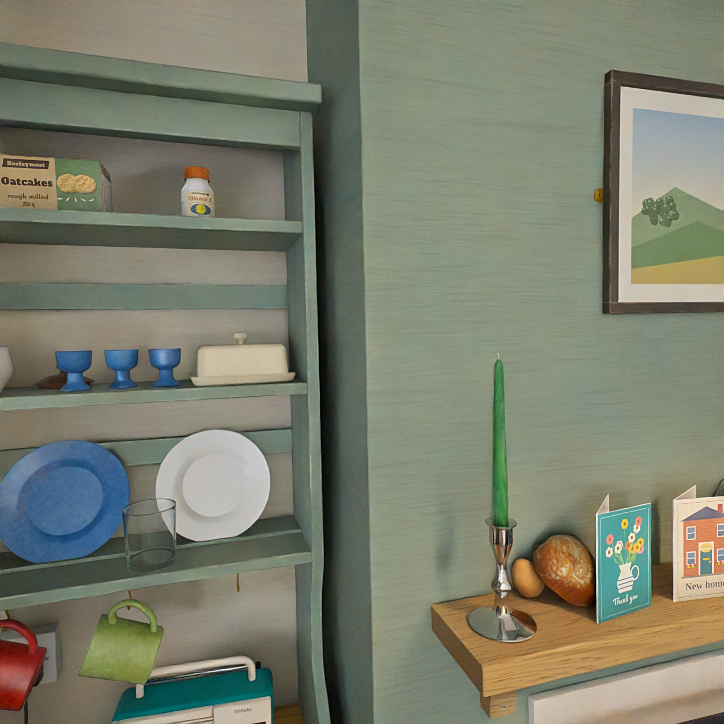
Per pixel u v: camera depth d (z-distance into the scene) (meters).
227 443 0.966
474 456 0.769
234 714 0.834
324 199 0.918
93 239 0.847
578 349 0.815
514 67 0.761
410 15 0.712
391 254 0.718
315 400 0.842
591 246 0.813
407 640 0.750
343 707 0.916
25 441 0.907
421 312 0.735
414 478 0.743
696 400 0.888
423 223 0.730
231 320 0.999
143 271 0.950
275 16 0.999
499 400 0.680
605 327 0.828
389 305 0.721
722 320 0.897
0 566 0.830
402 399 0.732
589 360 0.822
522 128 0.769
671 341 0.867
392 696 0.747
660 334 0.860
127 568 0.808
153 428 0.966
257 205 1.004
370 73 0.699
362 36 0.694
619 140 0.799
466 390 0.761
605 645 0.665
